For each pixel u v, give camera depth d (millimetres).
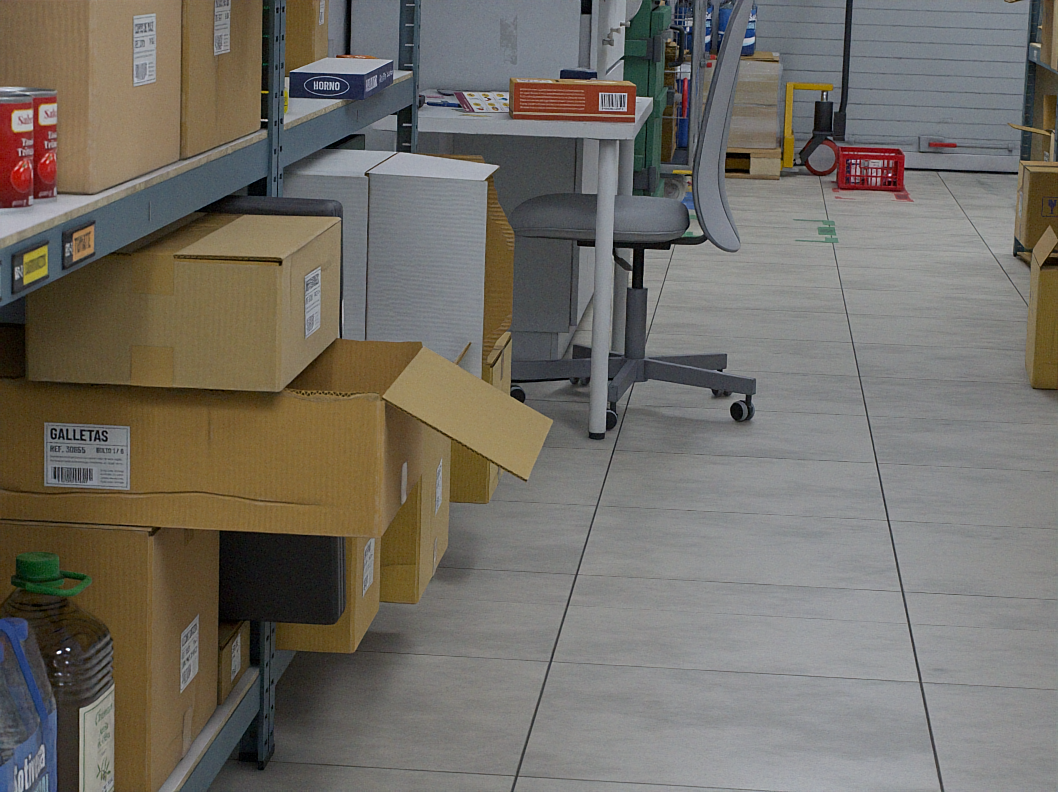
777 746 3955
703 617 4678
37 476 3095
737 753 3915
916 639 4579
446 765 3816
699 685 4259
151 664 3124
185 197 3104
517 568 4987
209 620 3450
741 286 8996
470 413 3208
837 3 13457
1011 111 13472
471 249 3972
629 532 5312
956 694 4256
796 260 9749
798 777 3814
